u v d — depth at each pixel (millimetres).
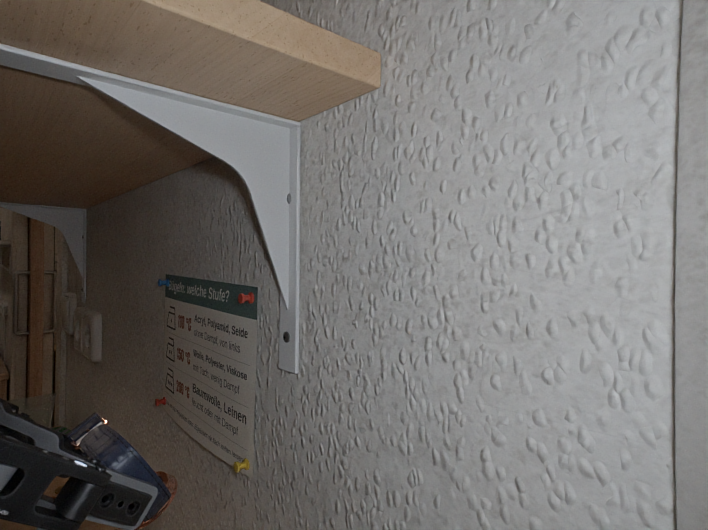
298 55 215
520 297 188
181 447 477
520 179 188
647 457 154
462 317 209
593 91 167
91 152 407
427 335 225
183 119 268
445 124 218
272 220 307
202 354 424
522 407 187
